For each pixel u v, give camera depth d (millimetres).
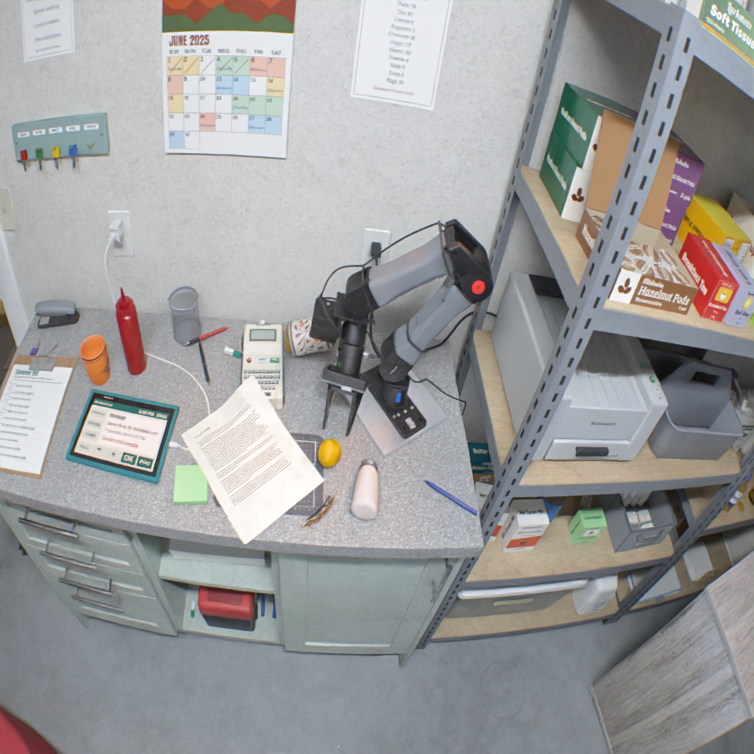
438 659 1659
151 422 1000
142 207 1057
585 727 1519
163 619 1294
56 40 757
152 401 1034
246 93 918
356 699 1520
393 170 1068
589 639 1766
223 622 1389
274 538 910
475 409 1578
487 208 1139
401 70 926
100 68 829
